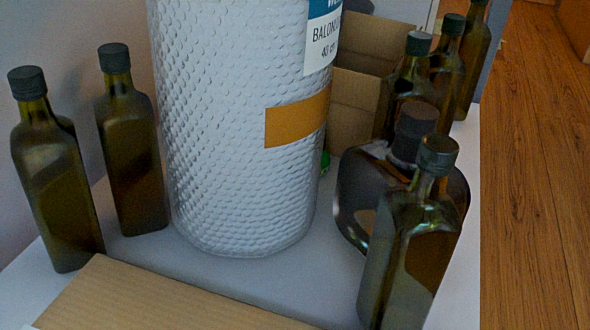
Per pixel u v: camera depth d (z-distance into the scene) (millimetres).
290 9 412
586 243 944
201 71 438
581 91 1550
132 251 568
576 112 1420
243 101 451
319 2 412
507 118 1352
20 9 509
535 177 1121
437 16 2075
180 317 449
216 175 509
